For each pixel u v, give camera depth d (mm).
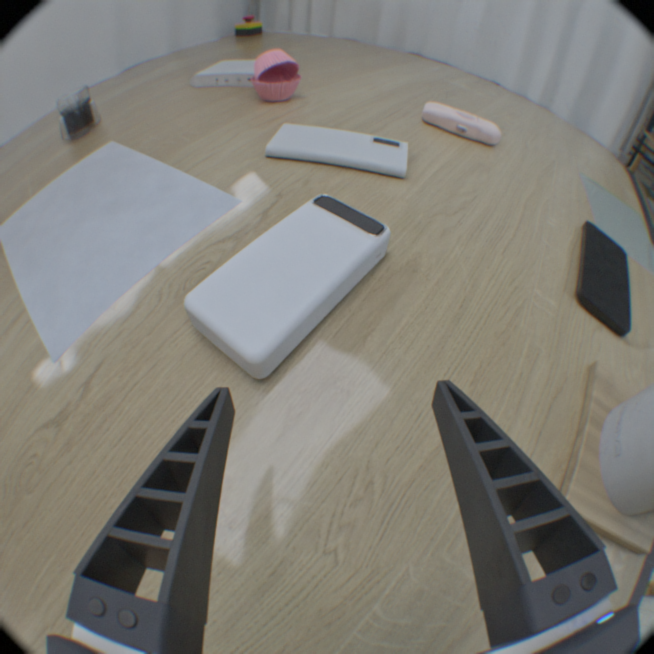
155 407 186
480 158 373
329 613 134
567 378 216
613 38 332
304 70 525
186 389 194
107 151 344
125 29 527
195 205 280
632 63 342
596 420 185
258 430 185
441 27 622
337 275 211
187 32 700
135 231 261
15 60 296
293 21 797
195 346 209
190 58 624
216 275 204
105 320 213
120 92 498
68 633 94
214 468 85
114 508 150
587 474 165
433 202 305
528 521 58
